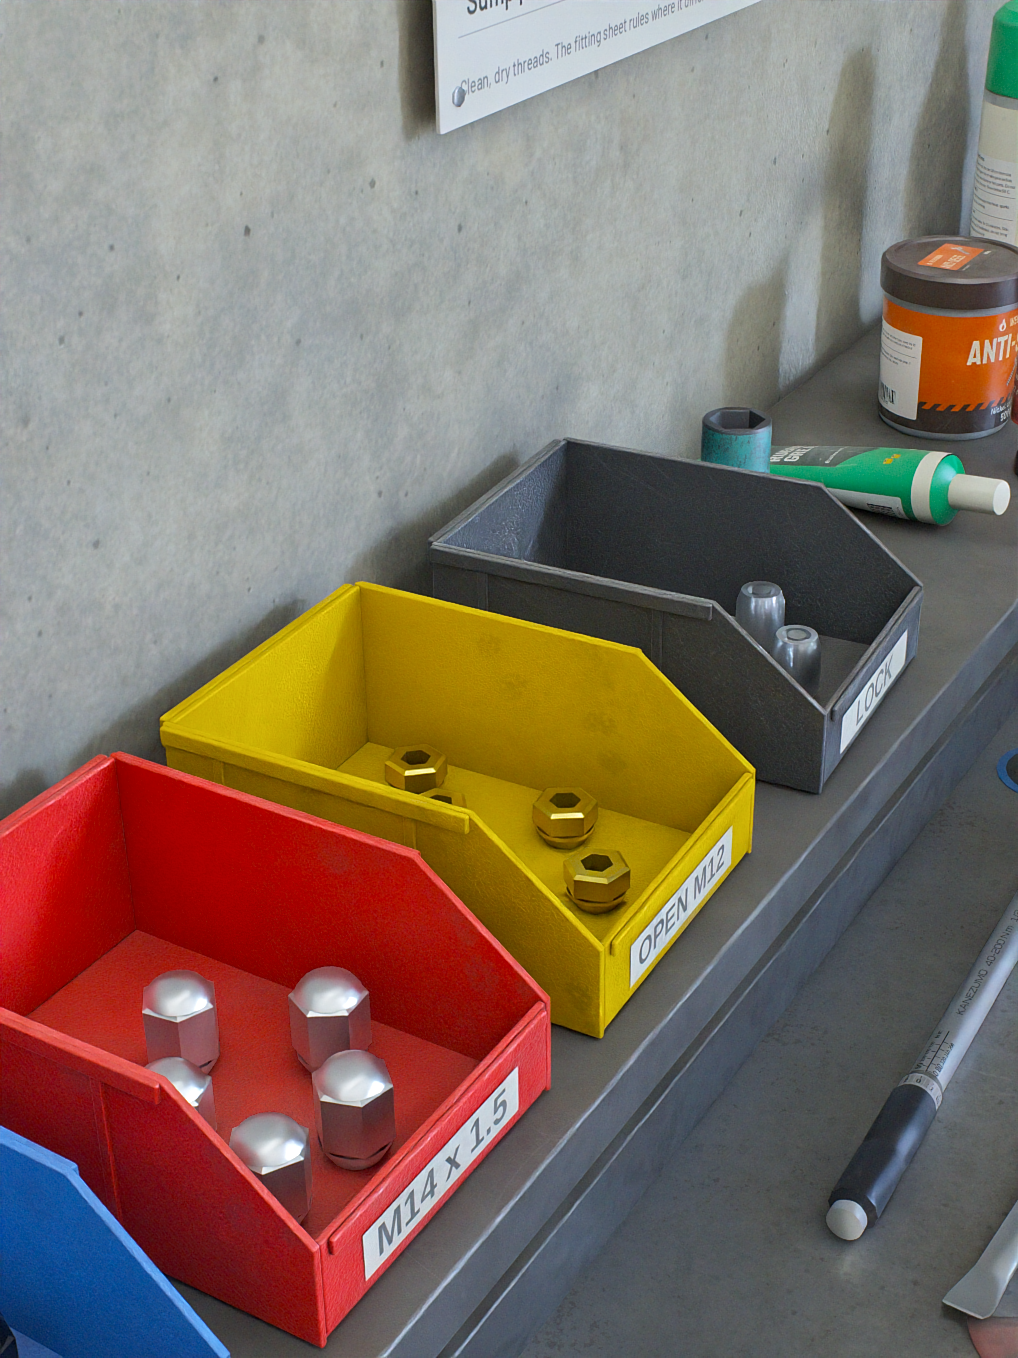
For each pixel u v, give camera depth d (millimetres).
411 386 850
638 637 808
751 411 929
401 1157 575
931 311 1081
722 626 788
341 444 815
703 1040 1268
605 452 923
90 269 666
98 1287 531
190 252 707
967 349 1086
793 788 809
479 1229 602
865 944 1451
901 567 880
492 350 899
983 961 1392
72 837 683
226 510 760
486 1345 1082
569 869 727
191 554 748
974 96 1363
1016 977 1415
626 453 918
